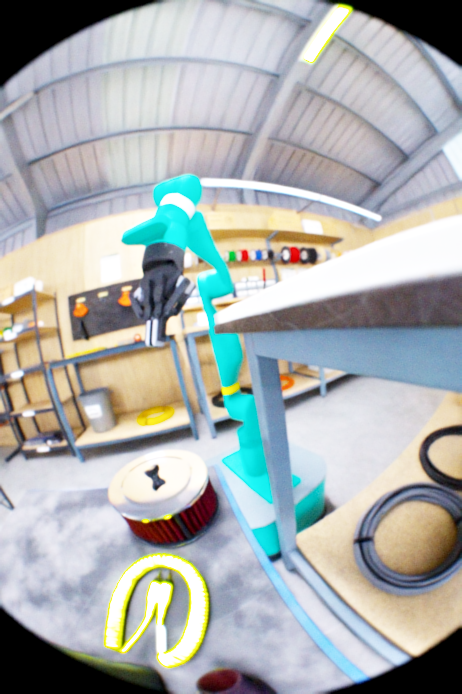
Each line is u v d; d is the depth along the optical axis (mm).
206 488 242
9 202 899
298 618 64
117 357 1822
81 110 540
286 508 360
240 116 1336
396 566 192
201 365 2136
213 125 1362
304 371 2331
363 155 1928
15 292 1058
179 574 131
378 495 474
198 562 153
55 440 1229
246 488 619
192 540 186
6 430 1209
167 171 1926
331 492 770
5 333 995
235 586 116
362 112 1093
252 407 632
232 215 1867
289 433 1433
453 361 63
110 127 960
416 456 558
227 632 52
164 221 234
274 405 330
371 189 2764
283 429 339
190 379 2101
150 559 139
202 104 1069
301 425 1509
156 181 2046
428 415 1031
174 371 2039
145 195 2000
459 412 641
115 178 1702
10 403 1245
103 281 1720
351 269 81
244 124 1453
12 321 1269
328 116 1300
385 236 2935
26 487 686
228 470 740
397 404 1353
